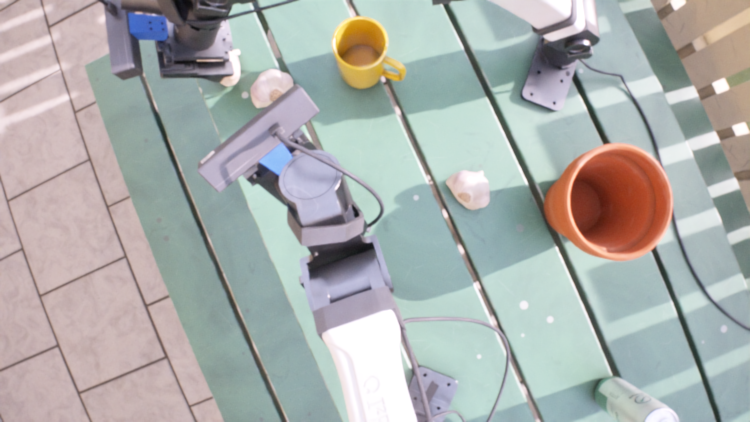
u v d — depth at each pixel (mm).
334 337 362
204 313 972
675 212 702
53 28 1461
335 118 710
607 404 629
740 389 681
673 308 691
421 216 699
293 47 718
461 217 700
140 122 1002
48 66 1451
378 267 398
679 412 678
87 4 1469
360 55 711
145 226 985
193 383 1379
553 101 703
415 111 711
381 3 724
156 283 1402
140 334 1390
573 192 695
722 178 999
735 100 1023
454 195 702
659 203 579
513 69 717
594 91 715
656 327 688
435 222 699
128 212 1417
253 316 972
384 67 687
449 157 706
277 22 721
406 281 692
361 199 701
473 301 690
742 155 1070
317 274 407
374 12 722
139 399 1374
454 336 686
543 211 719
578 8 550
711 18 988
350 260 412
